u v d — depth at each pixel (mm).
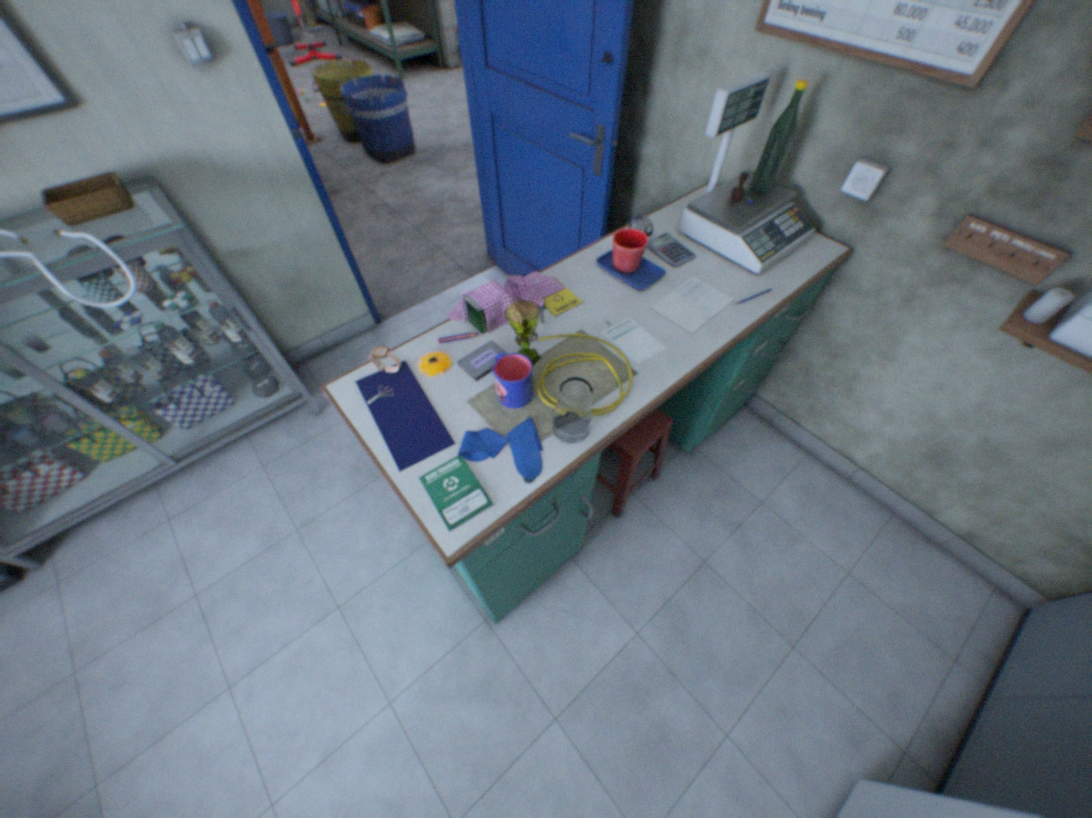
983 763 1247
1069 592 1486
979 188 1126
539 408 1040
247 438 2055
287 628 1581
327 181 3456
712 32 1402
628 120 1814
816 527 1804
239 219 1743
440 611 1615
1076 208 1021
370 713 1433
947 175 1160
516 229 2419
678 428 1962
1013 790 1117
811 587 1666
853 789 1285
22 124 1252
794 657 1529
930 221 1238
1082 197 1005
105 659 1523
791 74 1302
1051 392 1236
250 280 1913
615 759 1365
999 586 1658
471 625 1587
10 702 1450
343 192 3359
